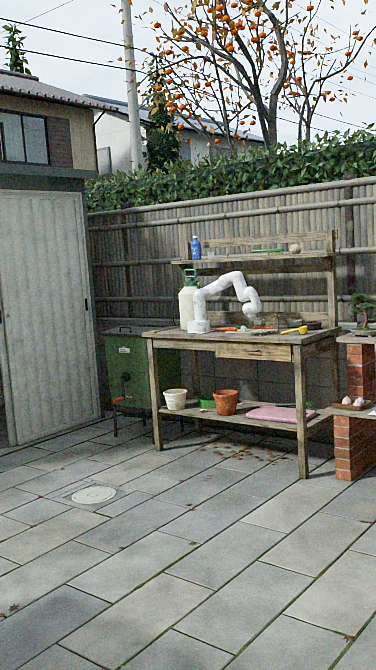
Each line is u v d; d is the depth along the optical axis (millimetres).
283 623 2319
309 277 4297
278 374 4534
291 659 2114
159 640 2268
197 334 4057
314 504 3357
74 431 5086
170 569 2771
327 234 3908
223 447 4421
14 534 3235
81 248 5207
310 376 4373
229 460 4146
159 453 4389
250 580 2635
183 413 4260
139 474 3997
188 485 3752
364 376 3748
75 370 5199
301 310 4376
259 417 3961
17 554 3011
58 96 17163
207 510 3372
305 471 3711
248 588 2574
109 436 4881
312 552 2836
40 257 4883
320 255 3828
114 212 5323
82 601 2562
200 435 4749
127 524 3264
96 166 18839
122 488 3774
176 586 2628
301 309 4376
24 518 3431
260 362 4615
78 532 3209
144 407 4597
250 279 4597
